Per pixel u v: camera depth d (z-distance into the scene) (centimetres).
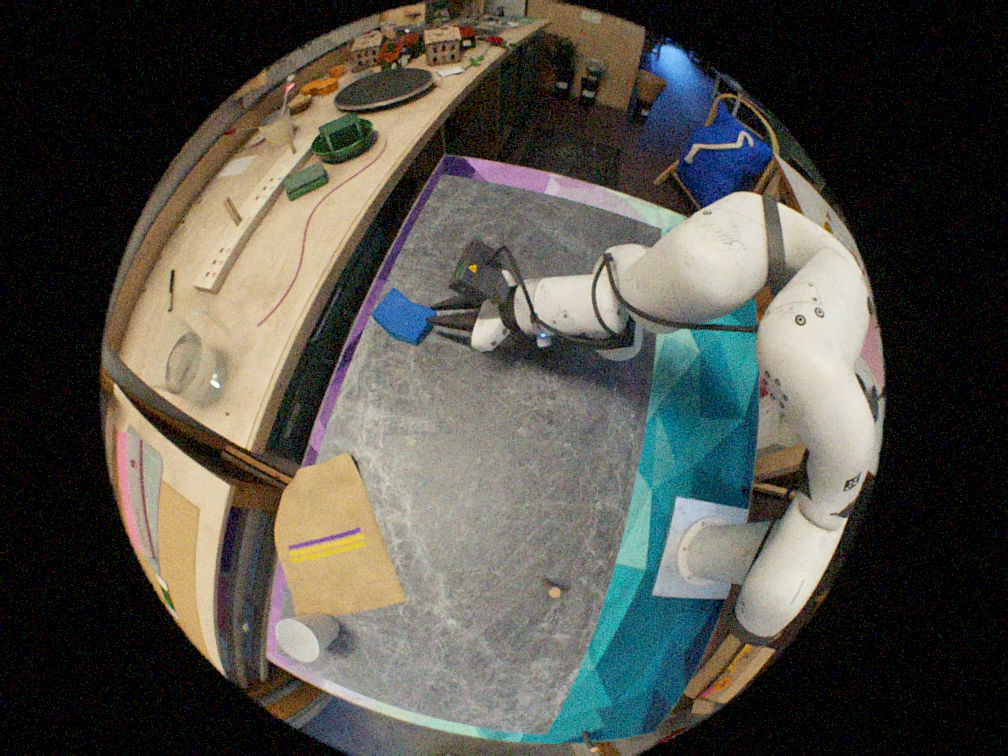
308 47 65.0
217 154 70.4
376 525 57.2
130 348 57.6
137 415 52.7
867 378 61.7
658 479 60.6
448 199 77.7
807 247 20.5
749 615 24.3
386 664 49.8
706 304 25.5
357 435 61.9
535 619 53.3
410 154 74.0
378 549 55.9
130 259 51.1
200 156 63.5
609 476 60.6
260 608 71.9
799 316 15.7
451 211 76.6
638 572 55.7
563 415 63.6
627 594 54.6
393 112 78.9
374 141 74.3
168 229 65.6
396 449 61.3
